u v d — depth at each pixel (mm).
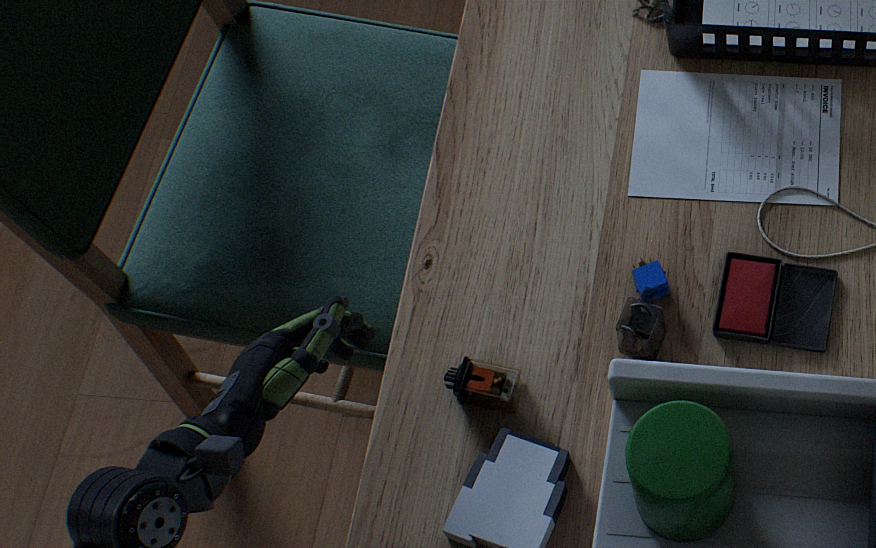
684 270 1400
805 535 1133
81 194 1545
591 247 1408
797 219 1429
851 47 1518
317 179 1732
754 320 1364
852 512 1142
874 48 1519
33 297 2169
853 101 1494
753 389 1149
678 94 1490
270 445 2074
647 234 1416
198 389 1945
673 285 1392
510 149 1456
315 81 1787
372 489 1291
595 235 1414
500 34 1520
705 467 1051
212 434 1117
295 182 1727
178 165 1728
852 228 1426
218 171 1719
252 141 1745
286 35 1821
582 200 1432
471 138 1461
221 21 1832
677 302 1384
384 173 1737
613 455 1158
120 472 1073
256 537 2013
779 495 1147
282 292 1655
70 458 2057
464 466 1304
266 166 1731
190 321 1647
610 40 1520
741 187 1442
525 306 1377
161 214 1697
